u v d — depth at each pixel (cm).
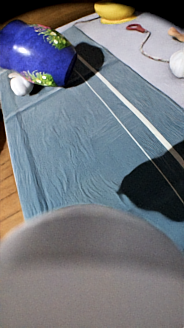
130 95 25.8
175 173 18.8
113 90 27.3
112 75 29.1
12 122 31.2
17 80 28.9
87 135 24.8
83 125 25.8
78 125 26.1
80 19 47.5
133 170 20.4
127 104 25.1
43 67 23.5
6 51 21.9
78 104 28.2
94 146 23.6
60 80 26.2
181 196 17.6
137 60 29.2
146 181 19.4
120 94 26.5
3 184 87.6
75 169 22.9
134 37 33.2
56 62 23.3
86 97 28.4
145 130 22.3
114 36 35.6
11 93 36.5
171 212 17.3
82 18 47.6
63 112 28.4
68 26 46.8
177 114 21.9
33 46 21.4
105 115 25.4
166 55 27.9
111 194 20.0
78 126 26.0
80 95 29.1
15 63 23.5
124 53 31.2
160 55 28.3
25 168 25.3
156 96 24.1
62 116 28.0
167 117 22.1
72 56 24.1
